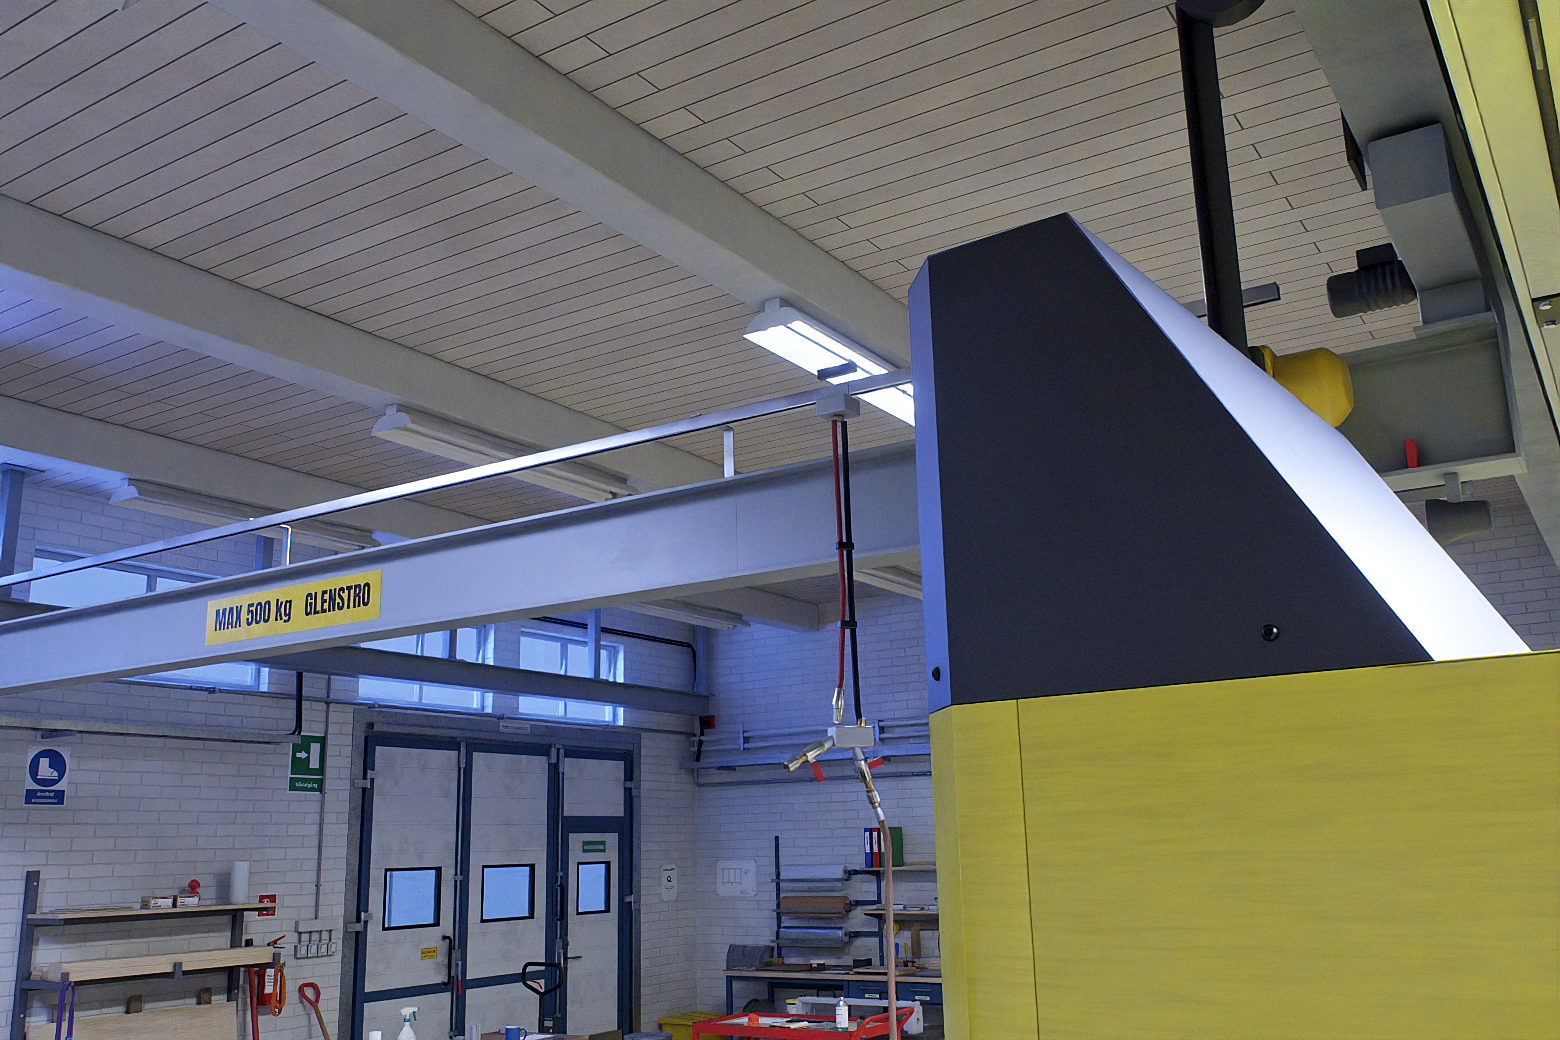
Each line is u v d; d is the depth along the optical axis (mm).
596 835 11363
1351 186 4575
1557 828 718
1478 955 730
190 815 8281
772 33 3637
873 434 7208
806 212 4668
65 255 4553
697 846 12460
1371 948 762
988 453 968
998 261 990
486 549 4108
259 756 8747
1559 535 5723
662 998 11763
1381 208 2357
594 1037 10976
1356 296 3193
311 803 9028
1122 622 885
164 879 8079
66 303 4680
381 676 9325
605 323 5606
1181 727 849
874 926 11342
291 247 4840
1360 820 777
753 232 4551
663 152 4166
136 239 4749
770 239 4640
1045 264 966
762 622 11645
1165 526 878
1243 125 4166
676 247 4359
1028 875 895
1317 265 5203
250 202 4502
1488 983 725
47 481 7717
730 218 4440
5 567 7321
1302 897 789
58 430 6475
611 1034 11150
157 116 3970
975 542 961
